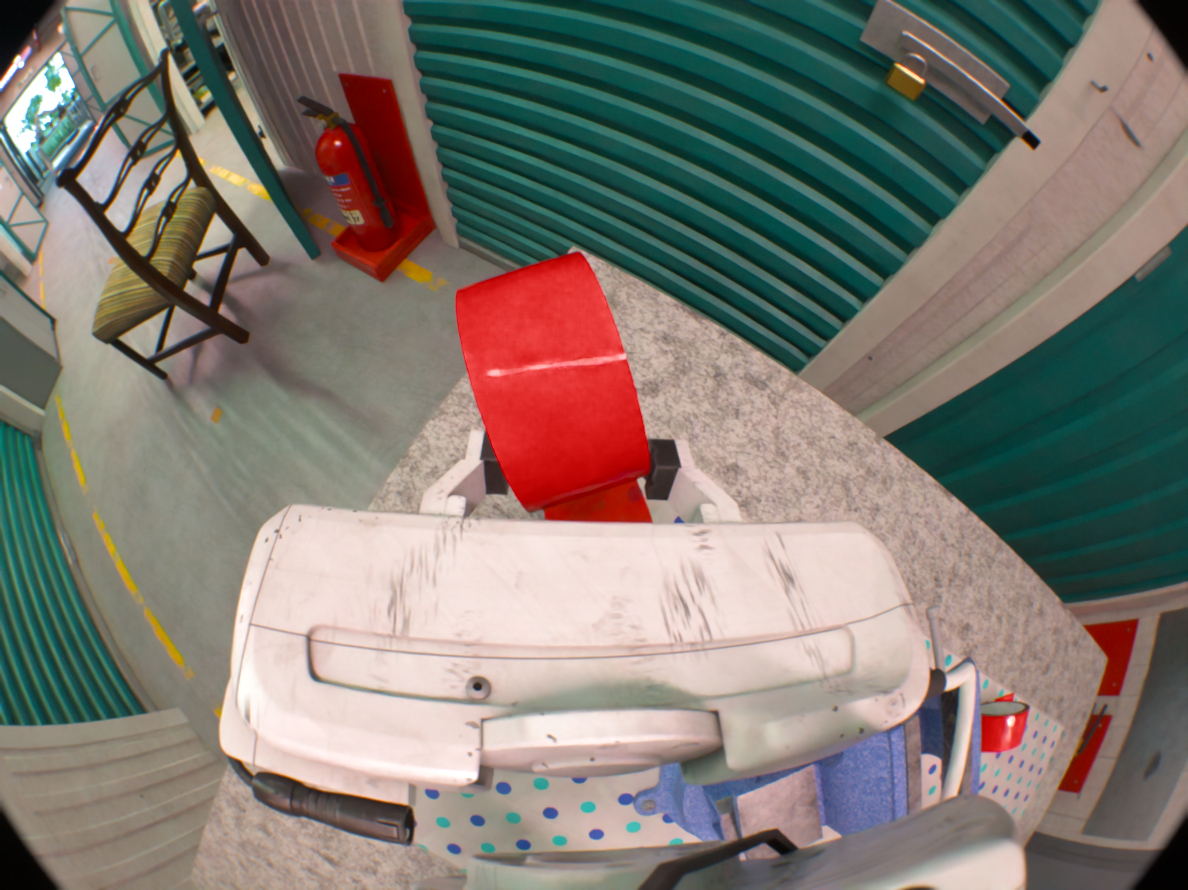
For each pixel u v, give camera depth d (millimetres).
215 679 937
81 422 1107
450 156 977
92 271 1347
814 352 899
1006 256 439
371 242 1262
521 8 508
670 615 111
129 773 443
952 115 331
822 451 466
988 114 283
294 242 1373
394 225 1277
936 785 350
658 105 609
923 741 279
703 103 552
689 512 164
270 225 1399
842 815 236
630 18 472
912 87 318
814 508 448
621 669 102
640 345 487
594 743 75
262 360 1235
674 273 979
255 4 576
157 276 780
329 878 286
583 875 55
